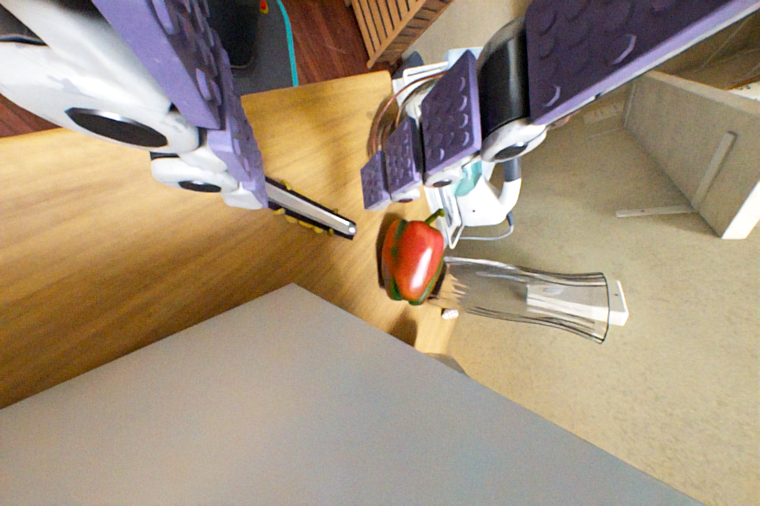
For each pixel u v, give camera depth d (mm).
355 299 183
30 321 66
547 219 526
